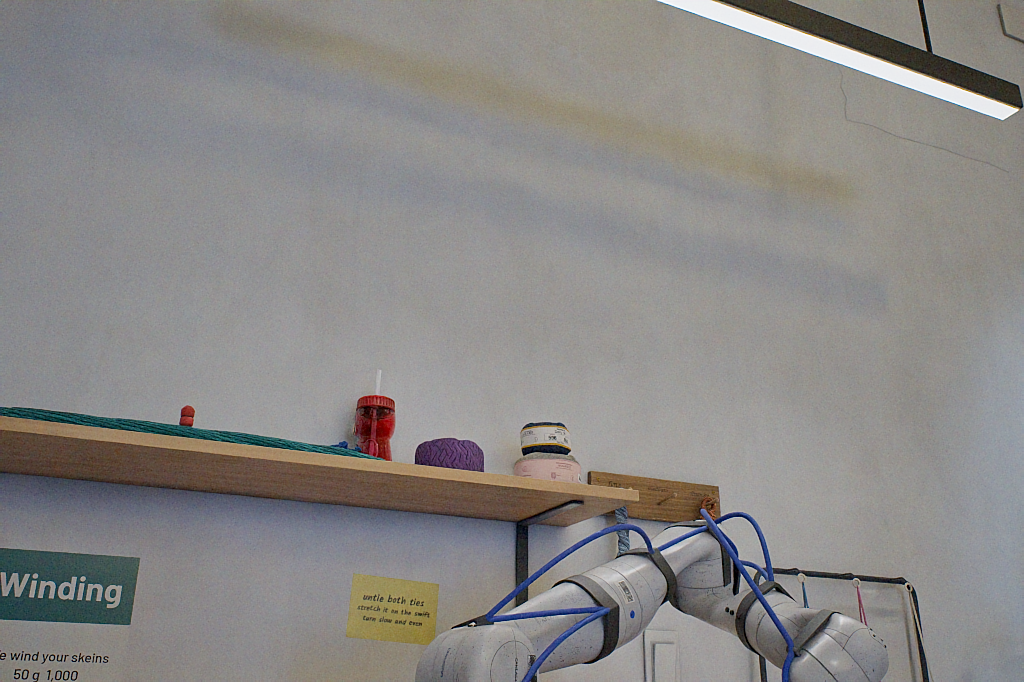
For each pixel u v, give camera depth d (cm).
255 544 151.1
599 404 186.8
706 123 225.5
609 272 198.7
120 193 160.9
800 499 199.7
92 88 165.1
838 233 231.9
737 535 190.0
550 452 160.9
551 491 147.5
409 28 198.2
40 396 145.2
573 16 219.1
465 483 143.0
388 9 197.6
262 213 170.5
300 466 134.3
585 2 222.2
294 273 169.2
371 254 176.9
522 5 213.6
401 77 193.2
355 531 158.4
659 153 215.9
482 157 194.9
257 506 153.2
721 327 206.4
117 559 142.0
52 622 135.9
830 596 194.5
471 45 203.6
